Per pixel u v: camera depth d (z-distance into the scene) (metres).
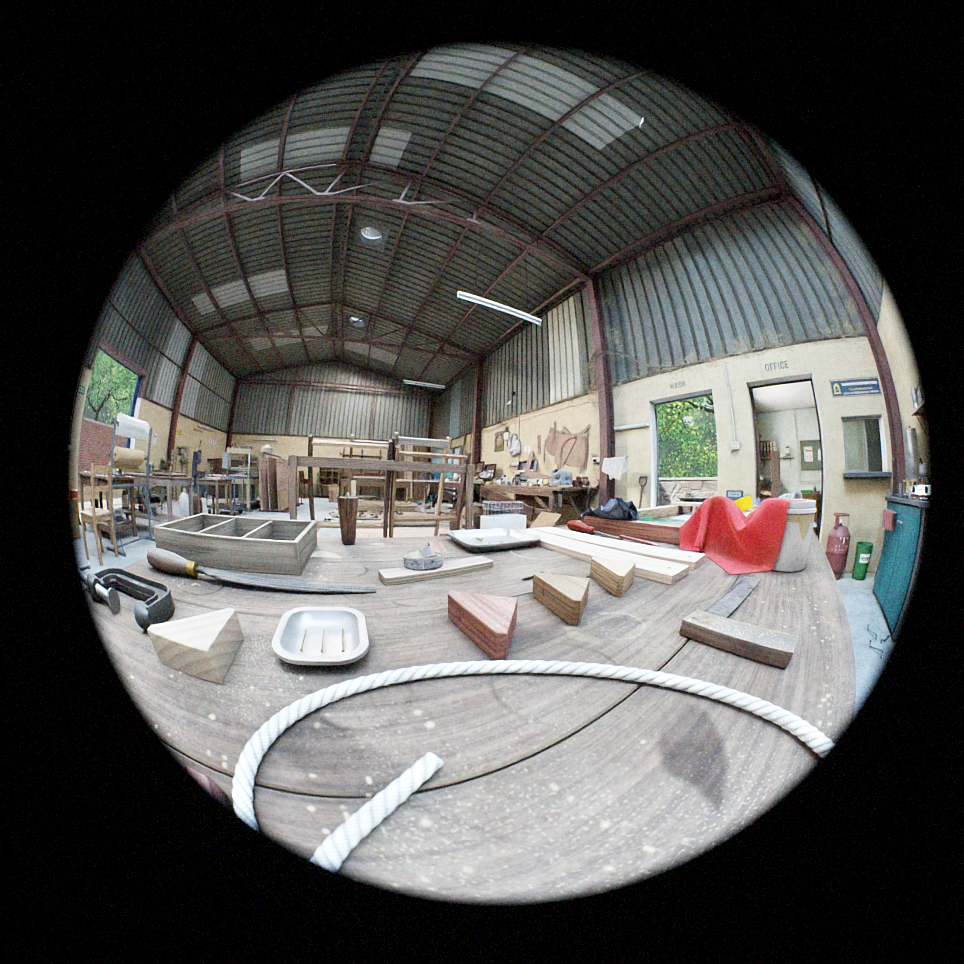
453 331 7.263
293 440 9.104
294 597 0.232
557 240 3.623
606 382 4.068
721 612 0.195
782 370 1.677
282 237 2.778
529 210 3.071
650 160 1.357
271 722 0.059
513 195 2.798
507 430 6.878
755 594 0.219
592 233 3.247
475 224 2.882
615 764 0.070
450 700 0.132
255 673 0.097
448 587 0.339
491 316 6.378
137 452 0.905
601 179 2.105
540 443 5.666
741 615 0.186
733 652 0.131
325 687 0.116
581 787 0.059
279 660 0.123
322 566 0.352
